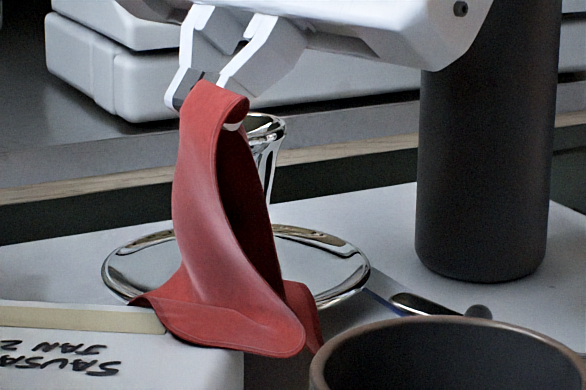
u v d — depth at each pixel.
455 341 0.423
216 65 0.564
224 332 0.522
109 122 0.827
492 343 0.419
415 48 0.486
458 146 0.680
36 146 0.773
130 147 0.800
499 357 0.419
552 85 0.681
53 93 0.901
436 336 0.423
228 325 0.528
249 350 0.515
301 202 0.837
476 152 0.677
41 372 0.487
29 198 0.779
